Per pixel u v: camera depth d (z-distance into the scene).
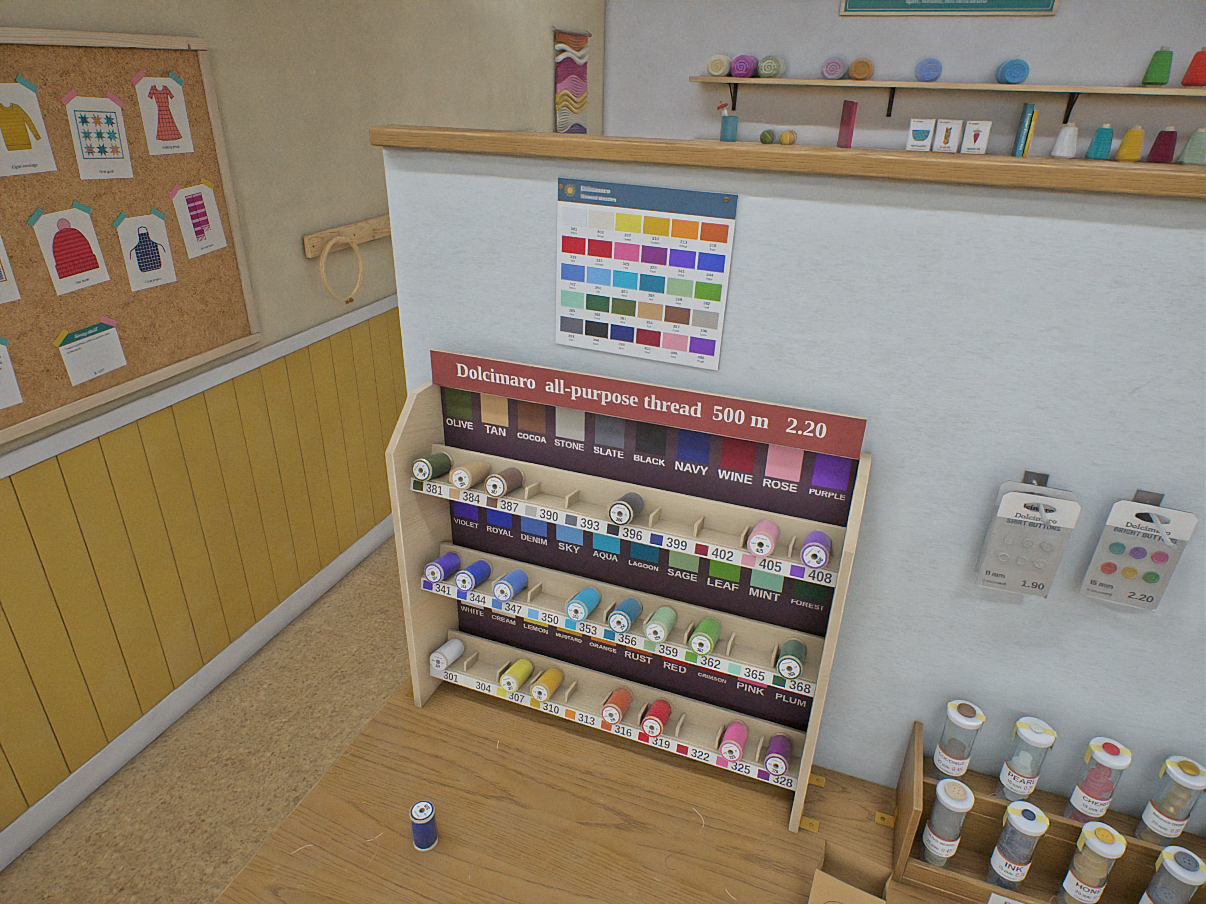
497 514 1.114
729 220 0.823
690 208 0.833
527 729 1.141
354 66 2.527
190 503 2.204
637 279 0.889
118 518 1.994
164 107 1.901
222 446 2.278
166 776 2.118
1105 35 3.597
